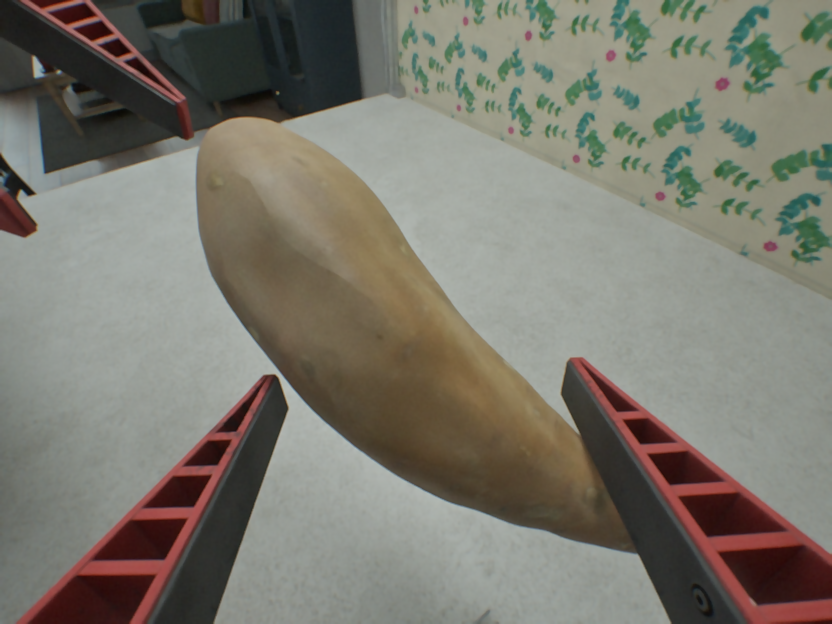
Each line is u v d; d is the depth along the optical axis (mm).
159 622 57
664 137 553
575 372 105
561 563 293
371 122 890
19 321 479
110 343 451
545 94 676
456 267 533
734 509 69
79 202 675
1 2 120
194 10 3302
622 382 403
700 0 447
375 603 279
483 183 689
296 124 892
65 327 470
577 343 439
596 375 102
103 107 2765
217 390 405
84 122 2939
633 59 537
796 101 422
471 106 834
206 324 469
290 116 2909
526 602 277
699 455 76
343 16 2184
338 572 292
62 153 2559
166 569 62
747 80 448
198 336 456
